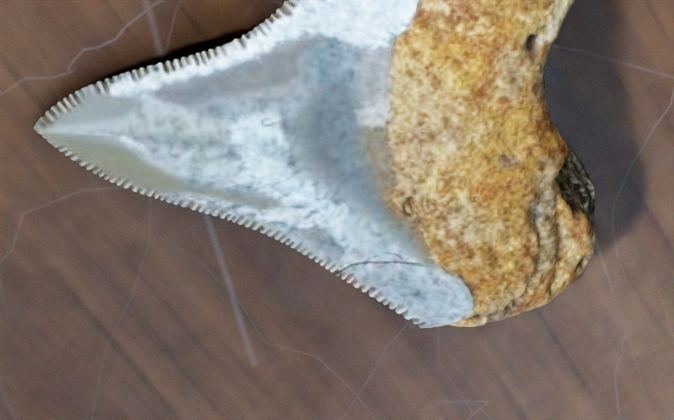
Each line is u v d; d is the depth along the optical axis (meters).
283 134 0.202
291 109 0.201
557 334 0.242
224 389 0.228
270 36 0.199
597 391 0.248
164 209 0.213
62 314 0.215
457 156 0.206
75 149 0.203
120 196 0.211
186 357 0.224
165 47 0.204
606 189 0.233
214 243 0.218
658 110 0.230
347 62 0.201
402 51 0.200
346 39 0.199
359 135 0.205
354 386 0.234
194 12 0.203
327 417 0.235
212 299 0.221
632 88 0.228
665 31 0.225
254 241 0.219
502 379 0.242
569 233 0.220
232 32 0.206
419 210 0.210
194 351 0.224
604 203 0.234
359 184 0.208
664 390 0.252
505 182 0.210
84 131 0.201
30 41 0.198
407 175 0.207
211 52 0.199
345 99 0.203
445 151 0.206
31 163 0.205
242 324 0.224
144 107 0.200
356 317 0.229
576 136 0.228
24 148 0.204
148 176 0.205
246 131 0.201
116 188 0.210
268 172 0.204
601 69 0.225
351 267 0.214
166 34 0.203
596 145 0.230
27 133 0.203
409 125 0.204
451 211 0.210
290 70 0.200
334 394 0.234
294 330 0.227
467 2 0.198
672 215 0.239
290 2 0.198
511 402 0.244
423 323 0.221
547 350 0.242
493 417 0.244
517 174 0.210
